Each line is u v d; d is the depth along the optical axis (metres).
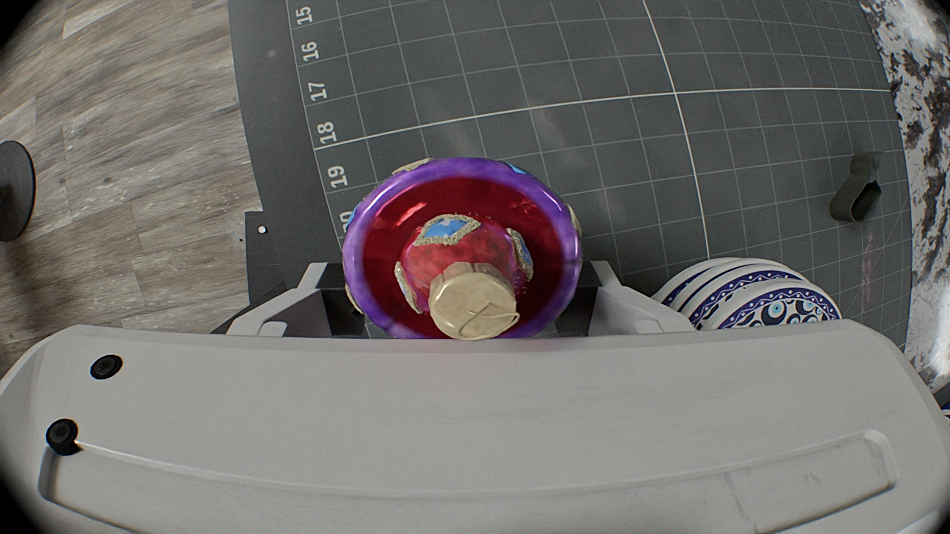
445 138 0.222
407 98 0.217
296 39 0.204
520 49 0.215
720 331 0.092
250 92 0.208
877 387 0.071
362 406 0.072
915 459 0.052
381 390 0.075
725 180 0.238
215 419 0.066
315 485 0.057
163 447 0.059
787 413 0.069
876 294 0.266
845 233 0.253
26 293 1.068
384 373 0.079
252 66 0.205
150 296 1.119
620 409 0.072
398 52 0.211
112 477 0.052
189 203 1.078
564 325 0.130
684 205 0.239
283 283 0.937
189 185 1.068
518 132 0.225
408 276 0.090
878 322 0.272
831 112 0.234
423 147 0.223
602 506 0.058
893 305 0.271
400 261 0.095
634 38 0.217
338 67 0.210
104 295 1.104
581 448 0.065
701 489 0.059
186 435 0.062
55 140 0.980
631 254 0.243
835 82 0.230
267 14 0.199
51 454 0.051
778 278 0.203
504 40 0.213
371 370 0.080
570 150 0.228
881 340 0.085
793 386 0.075
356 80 0.212
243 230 1.107
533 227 0.111
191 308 1.138
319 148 0.218
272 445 0.063
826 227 0.250
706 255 0.246
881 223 0.254
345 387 0.076
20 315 1.080
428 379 0.078
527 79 0.219
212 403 0.069
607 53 0.218
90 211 1.047
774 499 0.055
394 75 0.213
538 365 0.082
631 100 0.225
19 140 0.954
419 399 0.074
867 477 0.054
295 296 0.114
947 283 0.274
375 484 0.058
